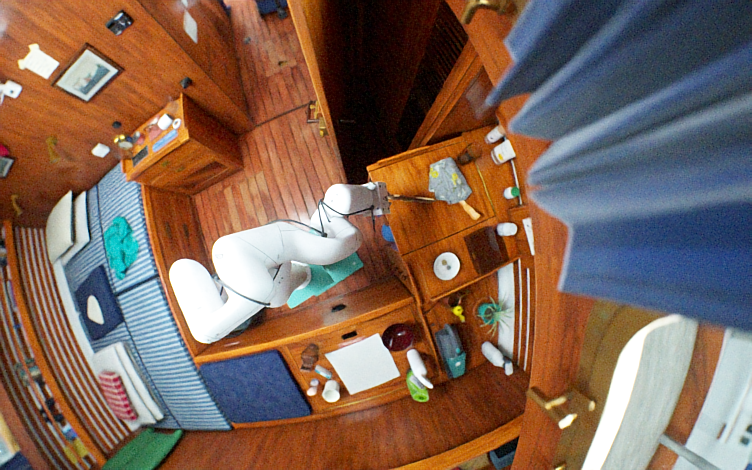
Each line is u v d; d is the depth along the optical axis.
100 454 0.542
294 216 1.674
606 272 0.083
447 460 0.468
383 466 0.651
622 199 0.062
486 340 1.099
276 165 1.687
